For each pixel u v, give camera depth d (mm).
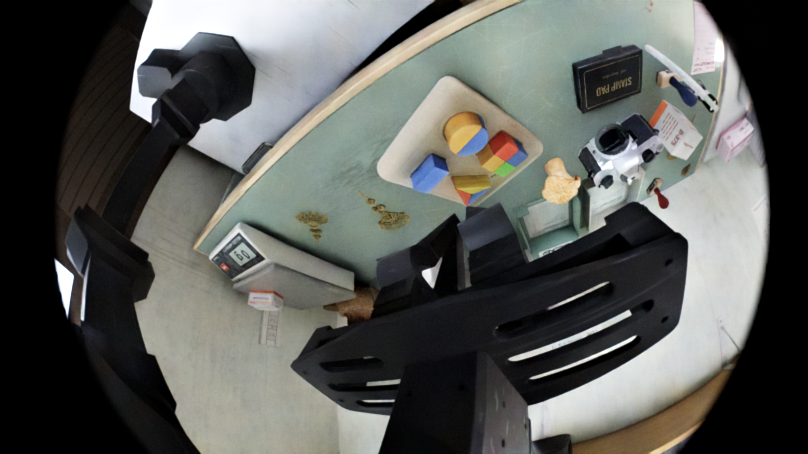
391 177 355
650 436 176
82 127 239
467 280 723
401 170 346
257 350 609
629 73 211
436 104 266
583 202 464
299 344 748
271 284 515
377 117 294
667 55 183
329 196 410
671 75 194
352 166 359
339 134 310
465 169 363
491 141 316
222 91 340
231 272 529
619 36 187
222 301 582
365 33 359
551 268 62
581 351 54
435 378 59
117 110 387
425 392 56
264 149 542
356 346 71
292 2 289
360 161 352
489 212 92
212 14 258
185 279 503
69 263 172
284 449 486
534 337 55
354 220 474
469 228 94
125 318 63
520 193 439
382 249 580
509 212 489
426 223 500
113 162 382
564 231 551
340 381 86
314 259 557
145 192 443
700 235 354
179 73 268
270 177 359
